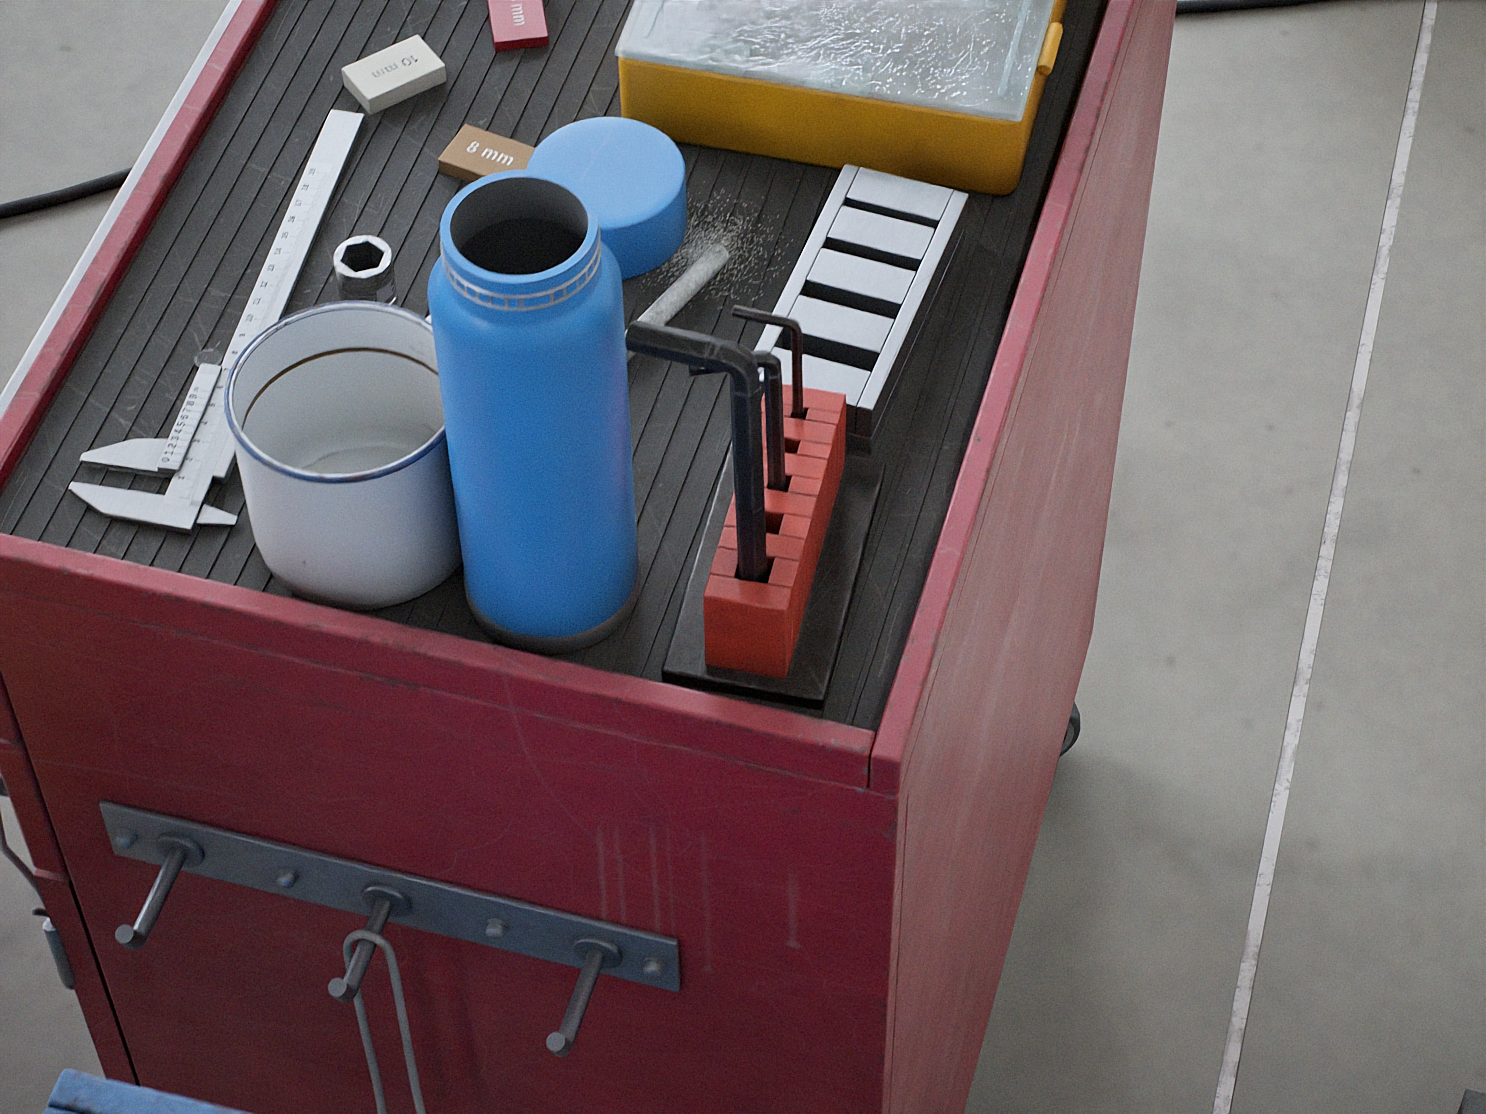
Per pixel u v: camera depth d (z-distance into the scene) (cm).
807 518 115.6
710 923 125.1
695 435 125.0
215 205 133.6
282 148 135.8
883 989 125.3
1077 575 180.1
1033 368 129.1
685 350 105.0
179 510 122.2
